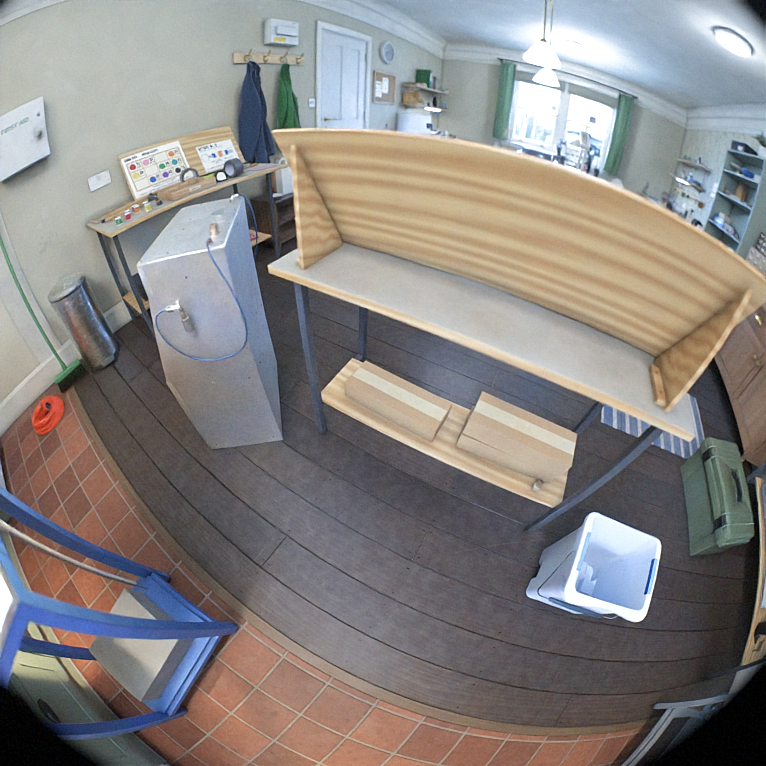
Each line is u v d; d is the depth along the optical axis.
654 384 0.436
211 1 0.973
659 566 0.668
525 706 0.393
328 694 0.488
